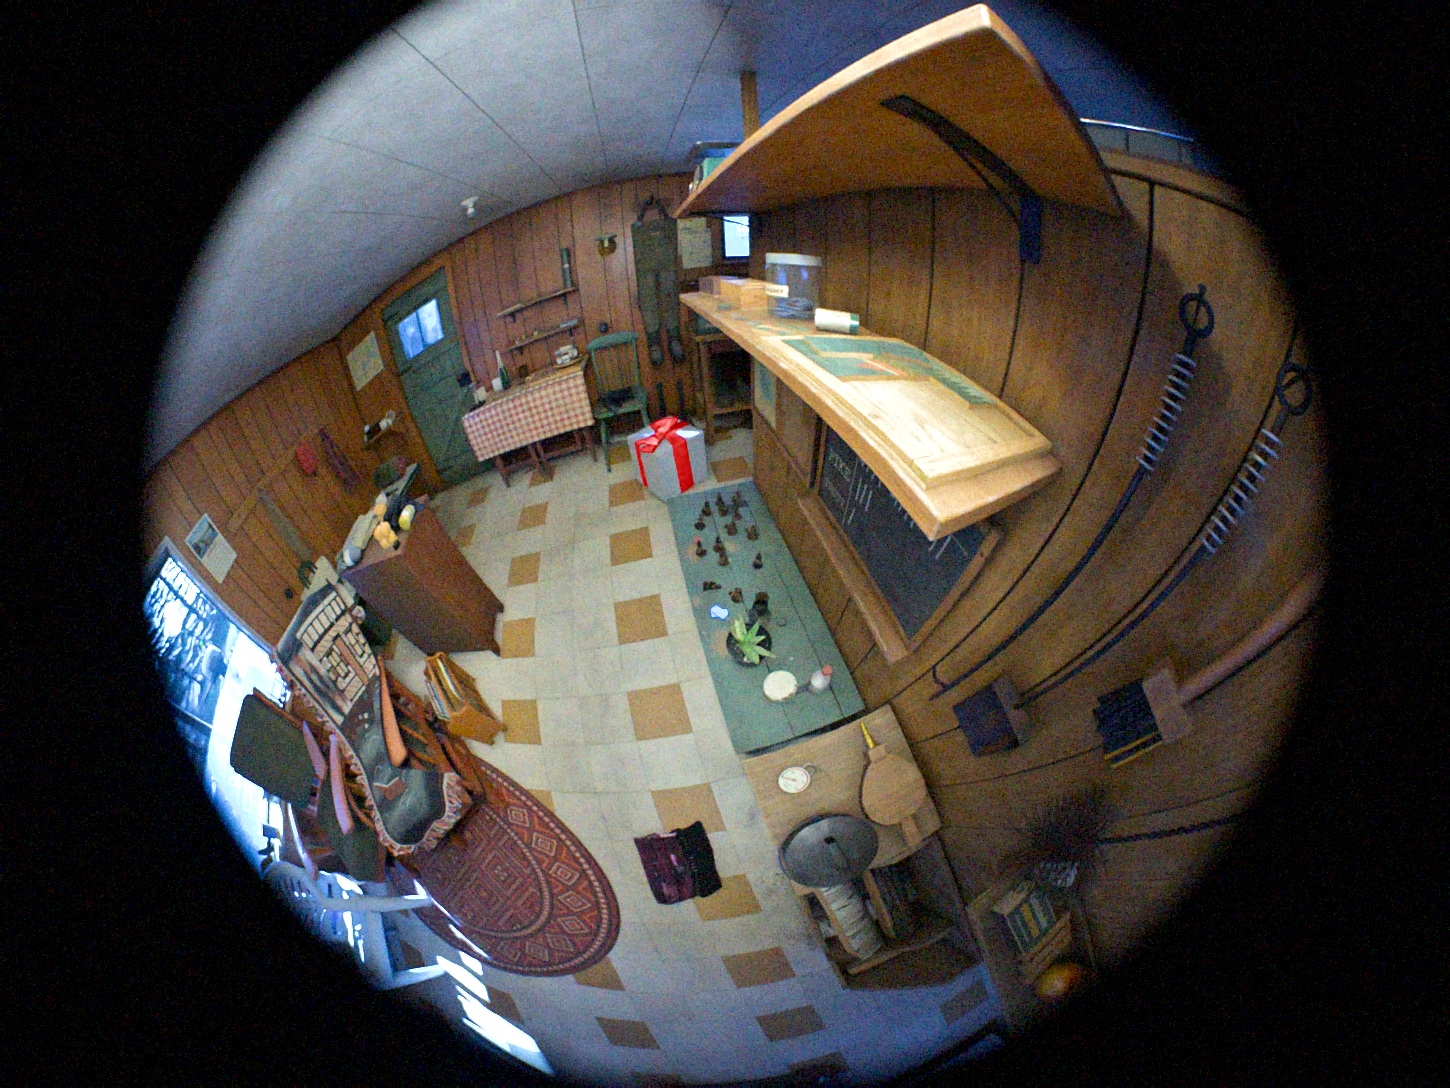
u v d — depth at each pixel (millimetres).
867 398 237
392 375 1319
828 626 917
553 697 1118
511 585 1545
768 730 702
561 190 1027
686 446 1867
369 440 1384
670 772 929
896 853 304
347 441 1132
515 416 1778
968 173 101
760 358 349
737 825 759
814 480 821
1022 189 72
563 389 1799
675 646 1341
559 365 1867
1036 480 174
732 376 2358
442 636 1011
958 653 388
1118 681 98
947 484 168
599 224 1407
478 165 317
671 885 487
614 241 1547
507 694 1083
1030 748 199
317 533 741
